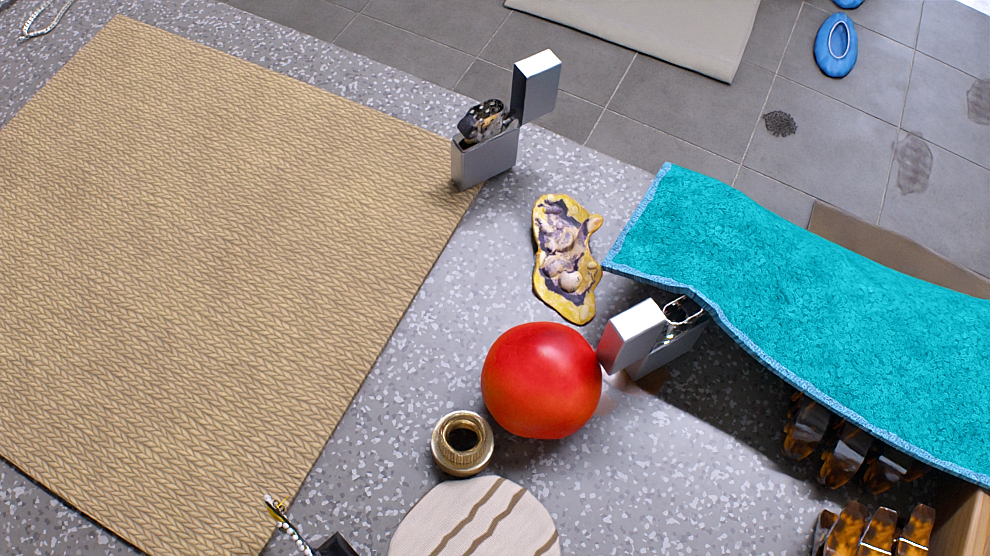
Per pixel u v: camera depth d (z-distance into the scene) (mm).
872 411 334
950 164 1673
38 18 497
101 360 367
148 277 392
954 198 1622
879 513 319
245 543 328
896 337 353
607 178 444
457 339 388
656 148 1638
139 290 388
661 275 353
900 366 345
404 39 1769
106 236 404
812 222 1549
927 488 358
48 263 393
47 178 422
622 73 1747
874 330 354
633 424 370
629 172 448
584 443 364
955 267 1514
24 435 344
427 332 389
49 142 435
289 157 436
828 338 350
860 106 1746
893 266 1508
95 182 421
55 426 348
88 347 370
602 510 348
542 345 332
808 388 339
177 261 398
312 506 342
